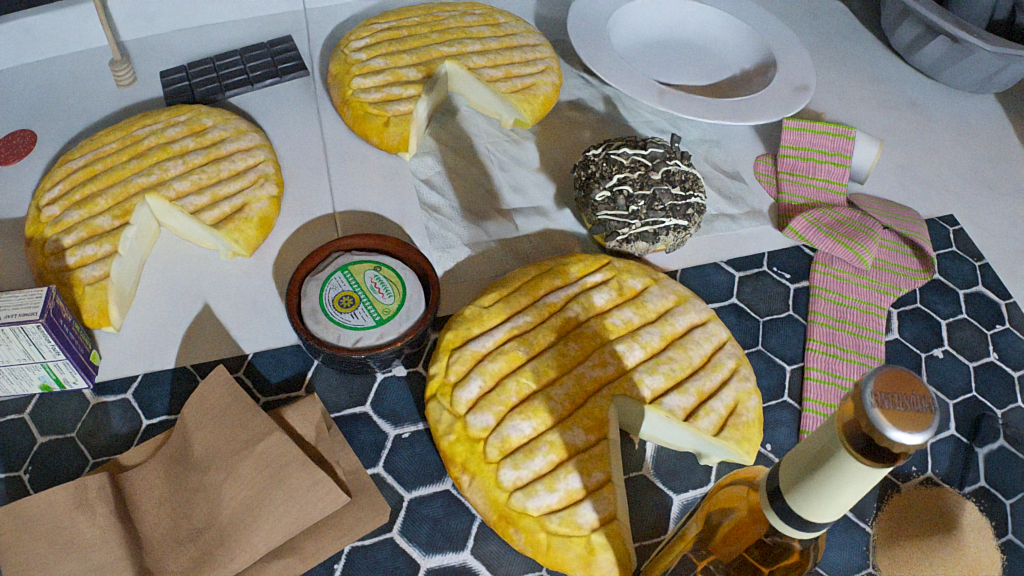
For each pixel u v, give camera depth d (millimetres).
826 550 368
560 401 379
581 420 373
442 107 568
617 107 583
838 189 534
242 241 440
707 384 393
